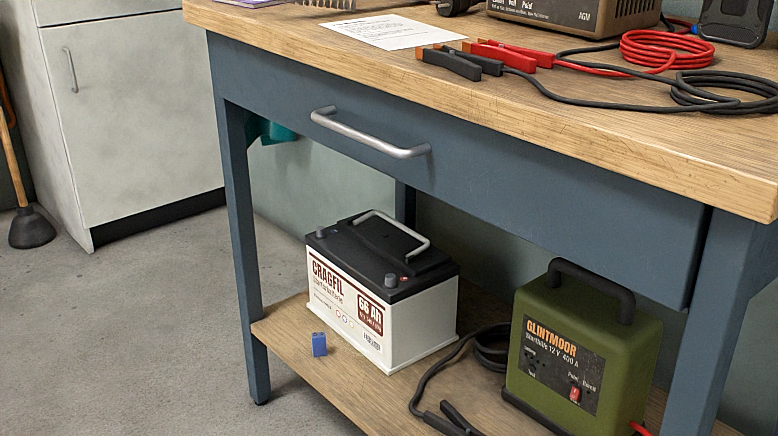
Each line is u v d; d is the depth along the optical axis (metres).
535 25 0.933
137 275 1.971
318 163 1.928
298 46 0.909
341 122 0.920
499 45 0.789
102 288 1.911
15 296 1.876
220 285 1.926
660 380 1.268
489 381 1.246
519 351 1.133
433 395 1.213
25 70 1.978
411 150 0.784
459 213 1.546
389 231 1.355
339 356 1.307
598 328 1.007
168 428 1.445
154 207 2.142
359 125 0.891
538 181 0.693
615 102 0.662
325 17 1.006
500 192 0.737
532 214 0.712
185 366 1.621
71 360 1.639
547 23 0.913
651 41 0.845
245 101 1.102
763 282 0.639
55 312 1.811
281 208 2.173
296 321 1.405
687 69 0.765
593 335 1.004
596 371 1.018
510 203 0.731
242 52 1.062
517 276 1.468
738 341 1.126
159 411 1.489
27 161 2.327
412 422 1.155
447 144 0.777
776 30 0.942
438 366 1.259
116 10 1.862
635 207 0.617
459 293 1.496
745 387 1.142
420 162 0.822
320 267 1.359
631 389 1.024
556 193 0.680
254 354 1.432
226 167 1.250
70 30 1.804
